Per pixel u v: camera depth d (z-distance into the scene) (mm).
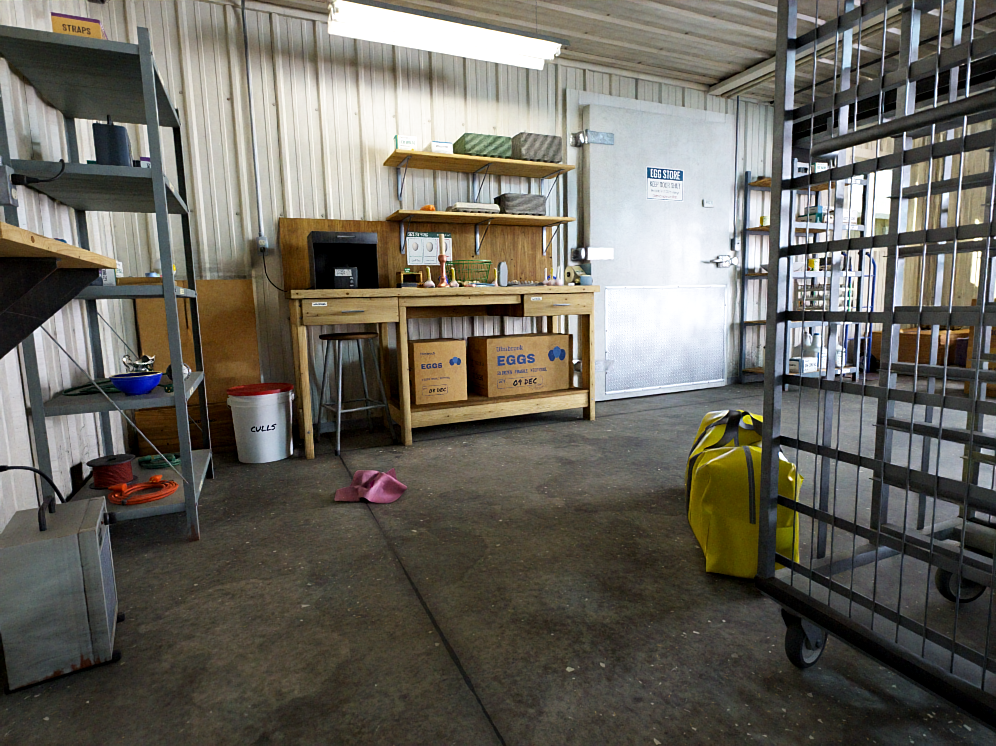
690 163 4151
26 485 1574
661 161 4036
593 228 3850
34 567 1098
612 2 3044
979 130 5211
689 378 4369
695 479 1616
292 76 3069
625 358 4082
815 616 1005
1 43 1540
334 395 3350
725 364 4655
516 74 3630
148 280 1746
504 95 3610
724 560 1490
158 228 1693
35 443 1679
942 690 813
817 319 994
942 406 812
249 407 2658
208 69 2901
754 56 3786
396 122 3333
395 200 3383
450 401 3167
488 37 2820
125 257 2815
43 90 1875
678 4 3084
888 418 1204
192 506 1813
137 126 2789
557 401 3358
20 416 1555
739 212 4588
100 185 1759
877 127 793
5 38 1512
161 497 1840
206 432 2467
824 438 1164
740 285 4676
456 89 3467
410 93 3350
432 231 3466
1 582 1072
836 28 920
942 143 791
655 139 3993
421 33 2746
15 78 1753
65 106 2027
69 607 1135
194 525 1821
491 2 3014
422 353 3077
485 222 3526
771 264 1048
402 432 3008
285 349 3202
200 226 2944
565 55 3696
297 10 3023
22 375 1617
